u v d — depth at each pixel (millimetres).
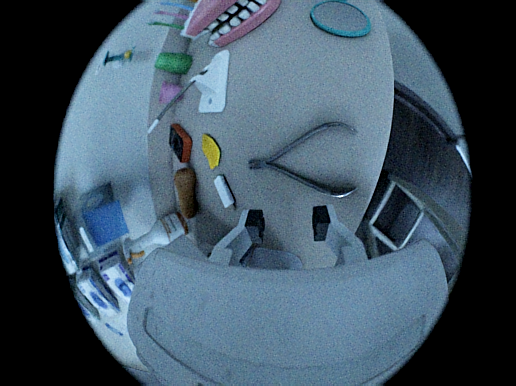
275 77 143
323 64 105
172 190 439
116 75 96
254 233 88
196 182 316
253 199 216
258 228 86
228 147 221
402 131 484
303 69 120
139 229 352
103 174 182
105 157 176
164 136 340
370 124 98
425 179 413
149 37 107
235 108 193
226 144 223
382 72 65
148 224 388
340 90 106
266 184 195
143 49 123
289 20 95
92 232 111
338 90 107
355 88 95
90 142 104
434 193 351
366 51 65
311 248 176
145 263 59
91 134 100
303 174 160
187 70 248
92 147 117
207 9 61
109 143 177
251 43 141
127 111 197
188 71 252
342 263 54
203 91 203
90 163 123
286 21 98
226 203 239
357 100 99
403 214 590
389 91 70
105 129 147
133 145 262
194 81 162
